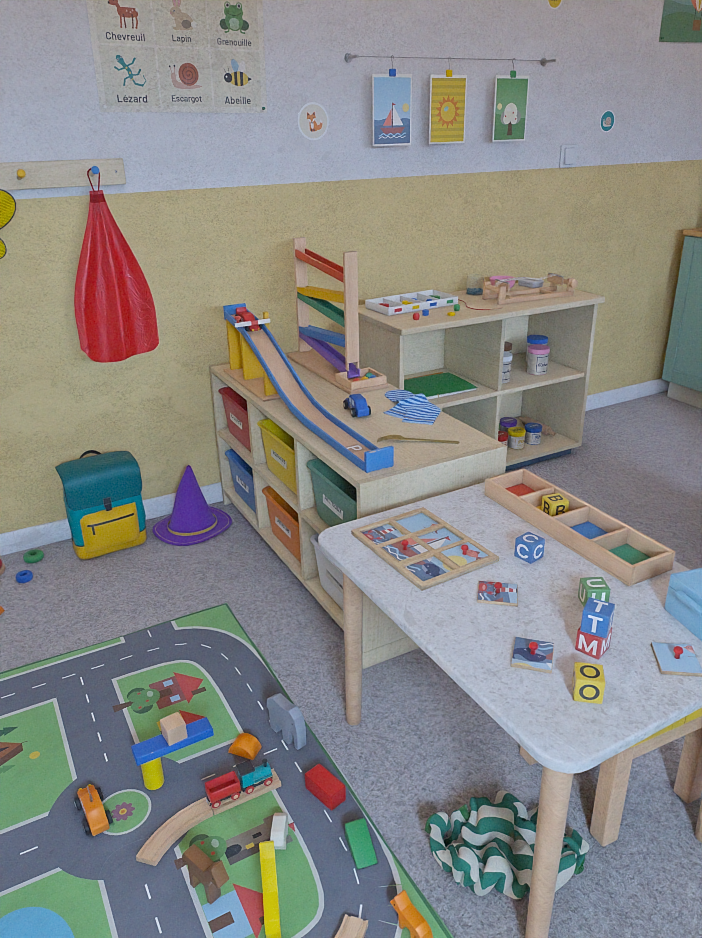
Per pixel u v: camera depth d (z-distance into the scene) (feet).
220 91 7.207
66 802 4.903
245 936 4.072
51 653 6.327
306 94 7.625
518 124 8.750
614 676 3.630
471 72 8.419
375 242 8.613
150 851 4.516
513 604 4.160
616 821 4.496
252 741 5.250
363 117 8.003
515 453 9.460
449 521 5.062
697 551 7.613
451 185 8.822
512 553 4.674
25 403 7.395
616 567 4.373
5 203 6.503
